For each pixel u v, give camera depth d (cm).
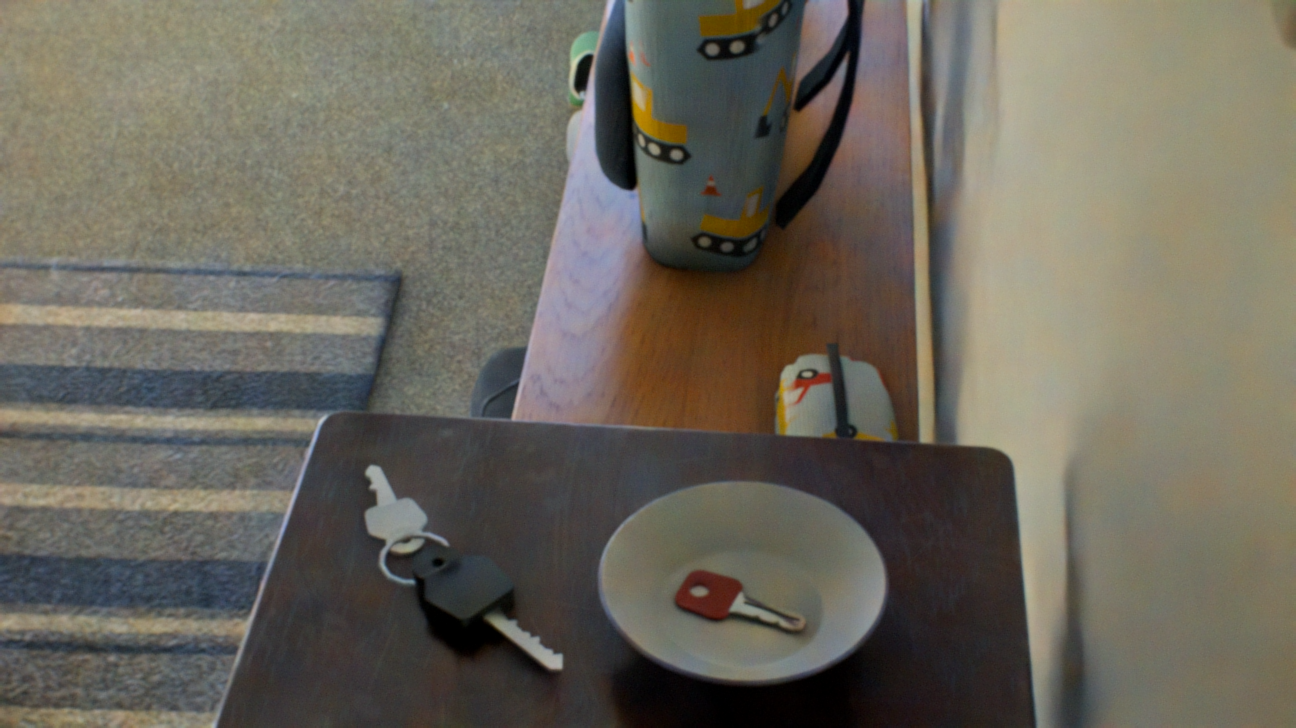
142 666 181.1
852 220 164.8
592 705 71.8
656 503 76.9
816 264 159.8
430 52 273.8
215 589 188.7
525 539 78.9
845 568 75.1
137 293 227.2
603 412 145.0
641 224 164.6
